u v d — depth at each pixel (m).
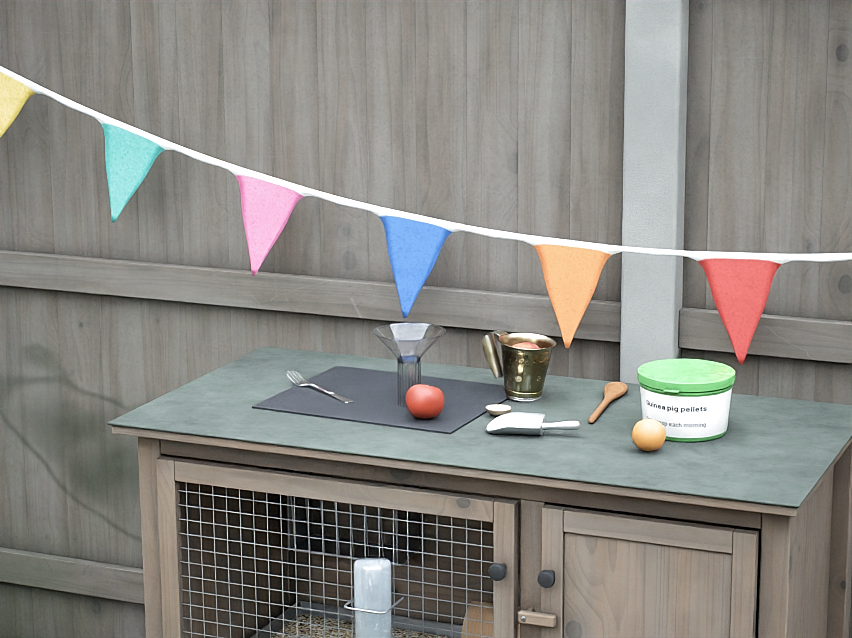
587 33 3.550
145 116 3.938
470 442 3.197
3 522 4.288
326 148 3.799
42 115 4.031
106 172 4.000
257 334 3.945
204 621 3.383
